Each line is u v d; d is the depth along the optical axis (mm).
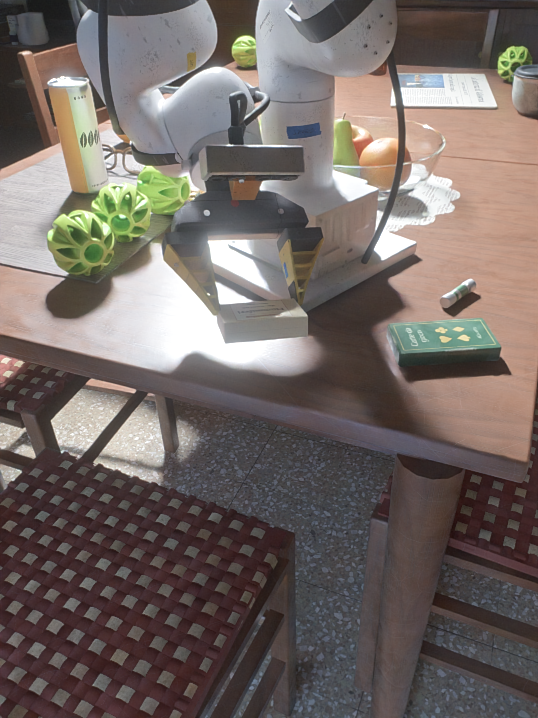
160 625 708
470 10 2405
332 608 1220
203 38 543
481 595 1235
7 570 773
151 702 639
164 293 700
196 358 596
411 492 632
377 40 520
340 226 674
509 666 1121
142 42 529
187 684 655
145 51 535
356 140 904
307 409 533
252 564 768
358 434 524
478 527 807
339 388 553
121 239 792
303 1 483
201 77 598
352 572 1284
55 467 914
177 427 1658
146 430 1652
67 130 881
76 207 904
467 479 872
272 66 615
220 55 2835
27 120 3561
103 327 645
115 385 1525
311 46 536
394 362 583
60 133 891
